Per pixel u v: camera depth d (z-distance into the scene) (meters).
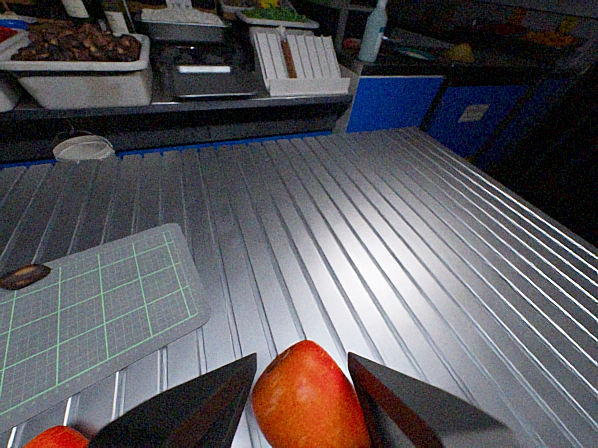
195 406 0.066
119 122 0.718
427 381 0.298
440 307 0.369
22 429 0.235
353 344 0.317
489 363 0.318
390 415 0.076
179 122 0.786
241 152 0.618
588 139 3.089
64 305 0.309
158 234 0.405
